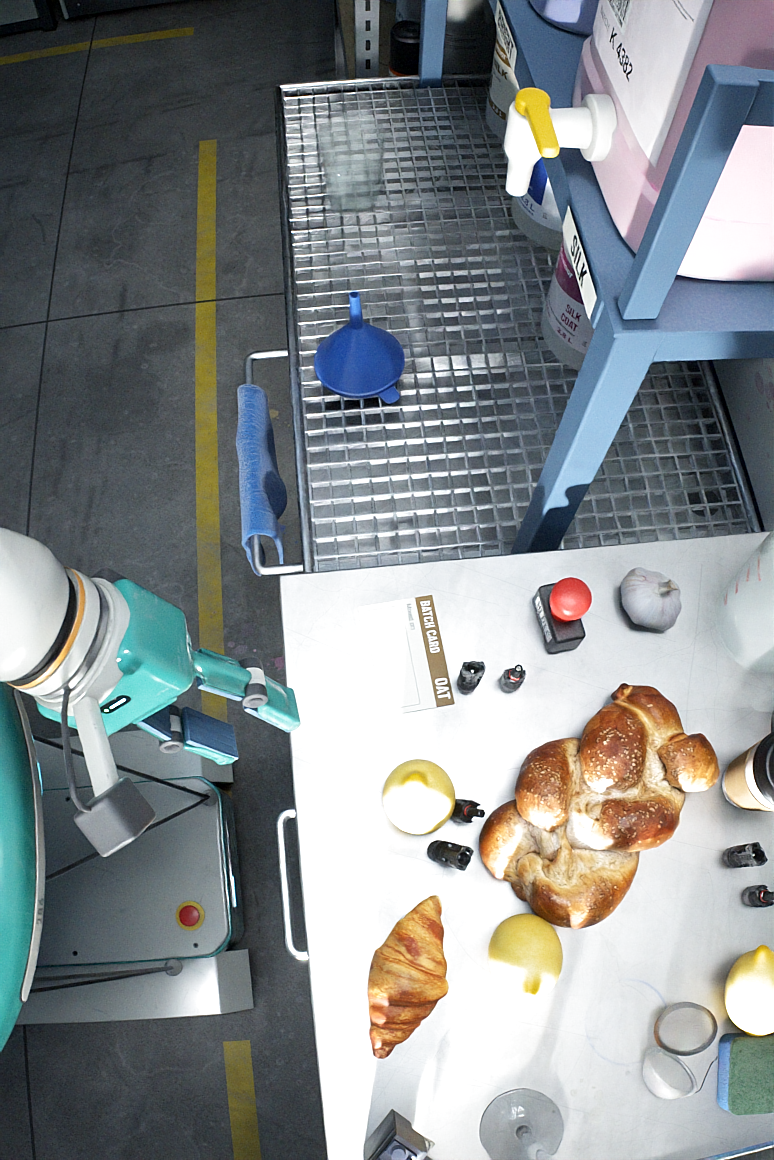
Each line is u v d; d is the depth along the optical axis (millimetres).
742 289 536
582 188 566
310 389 1053
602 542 939
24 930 611
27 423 1840
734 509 990
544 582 768
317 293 1061
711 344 542
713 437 994
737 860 648
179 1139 1325
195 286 1983
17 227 2066
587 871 629
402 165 1204
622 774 636
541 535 823
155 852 1302
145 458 1808
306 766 706
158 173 2132
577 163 576
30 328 1939
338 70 1988
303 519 942
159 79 2290
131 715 411
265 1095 1359
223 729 509
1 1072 1354
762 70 350
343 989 641
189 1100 1351
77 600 372
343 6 1634
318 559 930
